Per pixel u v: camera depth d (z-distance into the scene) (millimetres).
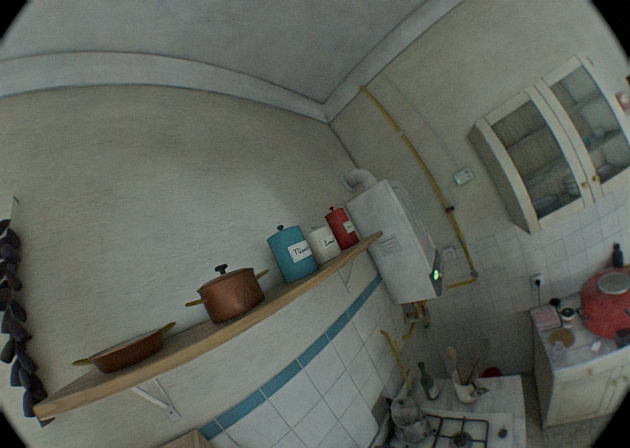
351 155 1423
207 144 586
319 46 793
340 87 1204
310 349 494
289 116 1098
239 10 436
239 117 770
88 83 266
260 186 671
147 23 282
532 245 586
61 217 192
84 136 265
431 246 894
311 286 358
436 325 1139
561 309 372
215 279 292
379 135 1204
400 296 854
